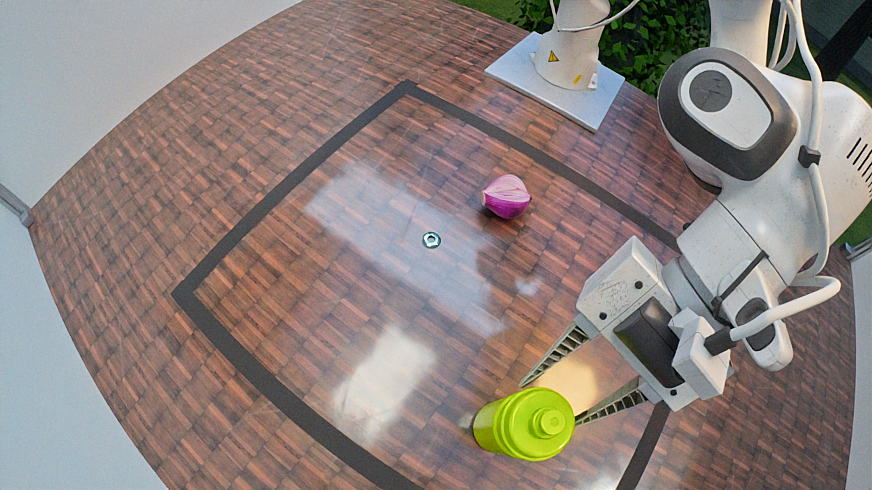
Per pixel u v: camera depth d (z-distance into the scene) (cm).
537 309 54.8
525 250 59.6
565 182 67.3
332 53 83.3
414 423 45.7
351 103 74.0
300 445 42.7
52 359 34.9
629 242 27.4
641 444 44.6
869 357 46.9
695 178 30.4
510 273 57.5
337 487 40.4
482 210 62.8
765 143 16.6
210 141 67.4
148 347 46.3
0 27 33.5
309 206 61.0
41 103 48.6
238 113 71.7
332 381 47.6
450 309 54.1
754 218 18.0
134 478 31.9
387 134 70.0
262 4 88.1
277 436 43.0
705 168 22.7
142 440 39.0
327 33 88.4
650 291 23.7
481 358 50.7
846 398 46.1
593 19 63.9
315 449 42.7
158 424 40.8
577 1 61.8
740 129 17.6
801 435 43.1
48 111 50.9
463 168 67.0
